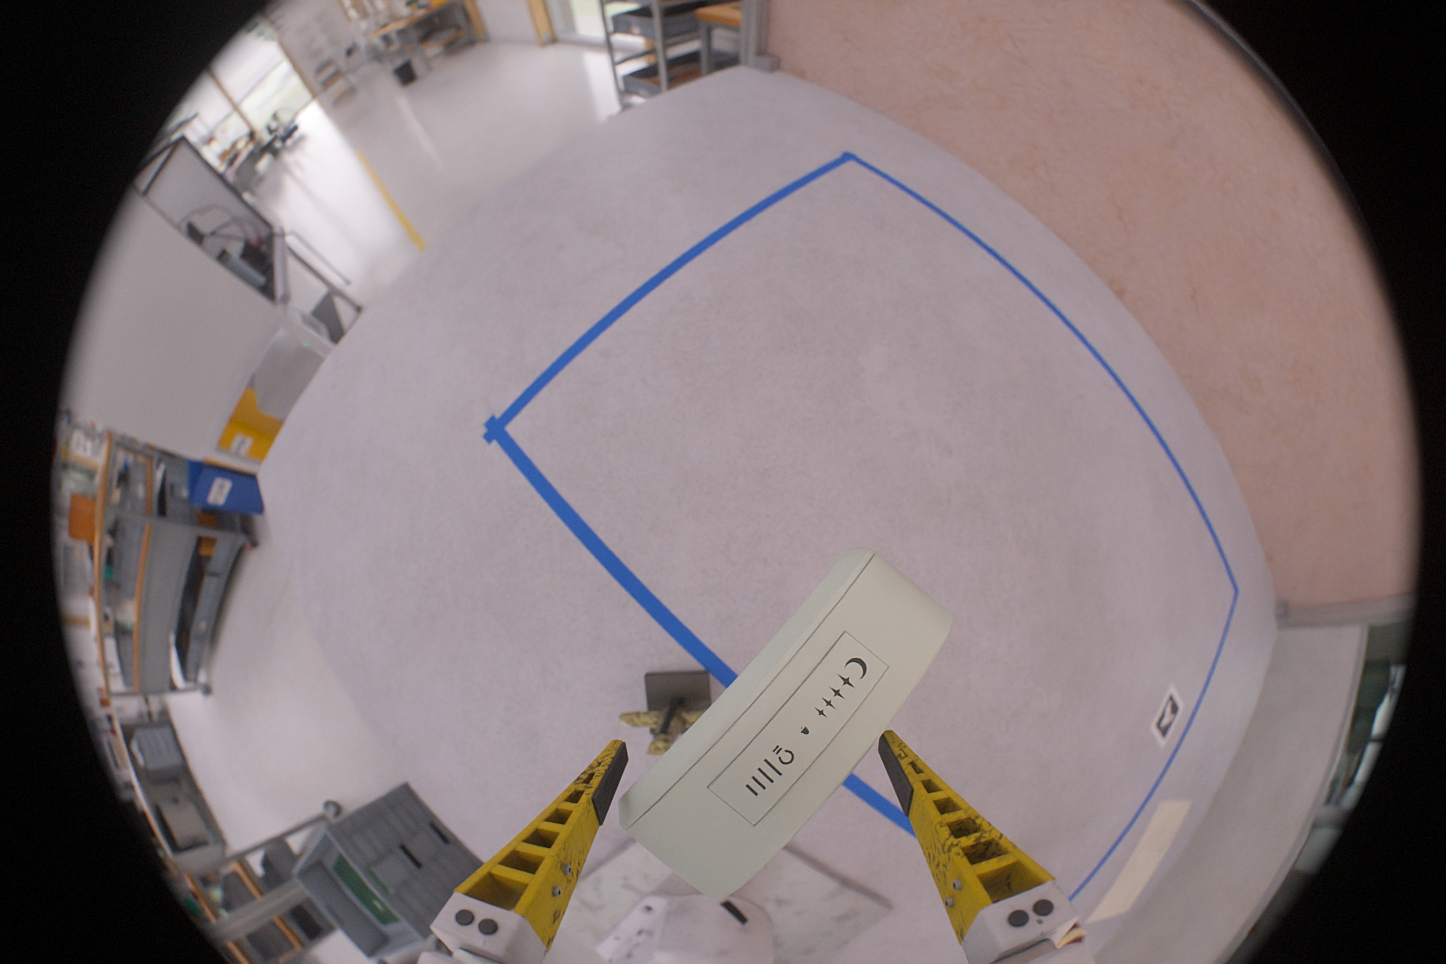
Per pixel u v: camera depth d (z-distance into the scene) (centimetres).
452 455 40.0
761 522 39.4
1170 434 43.0
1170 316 39.9
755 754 10.4
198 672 85.6
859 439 41.0
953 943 29.8
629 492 39.7
